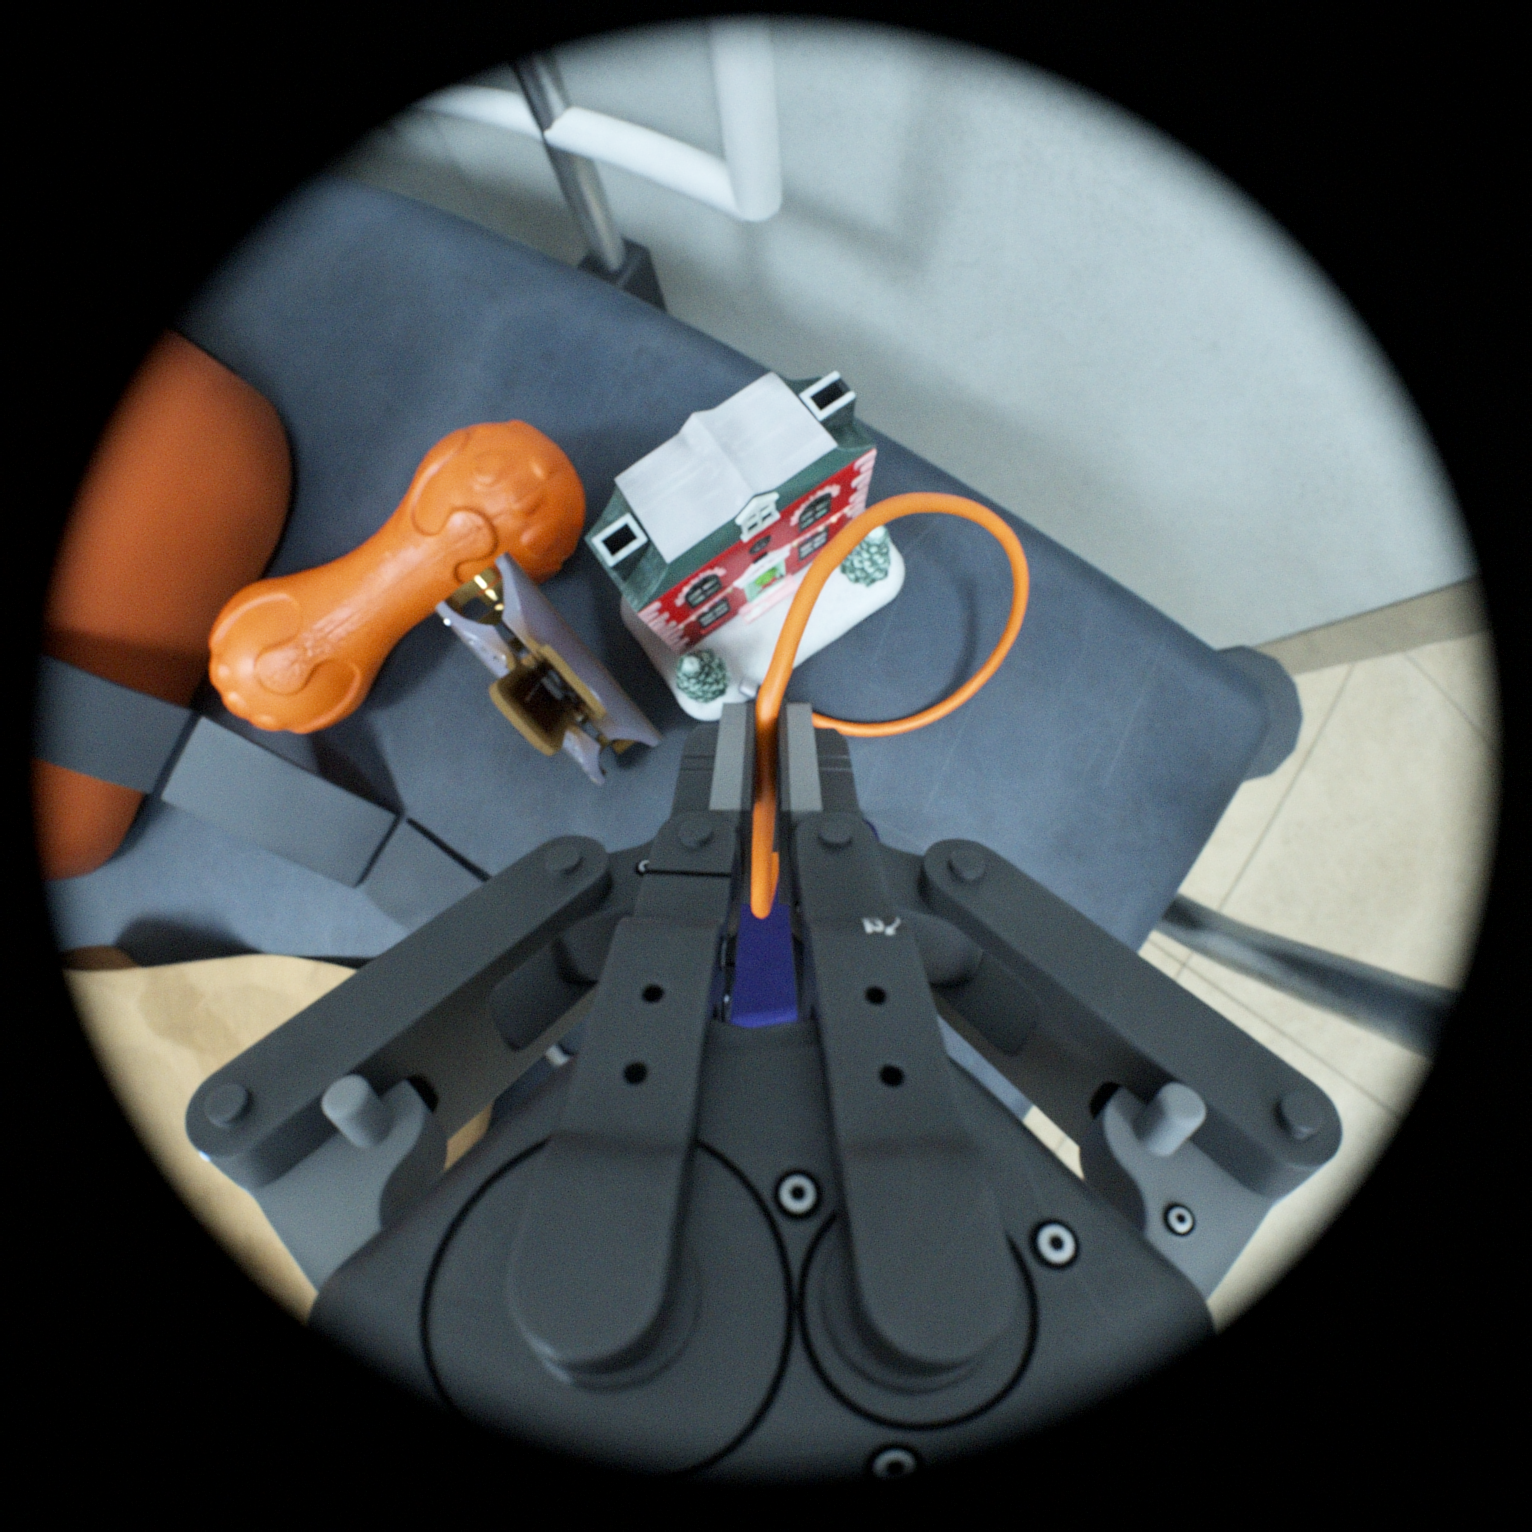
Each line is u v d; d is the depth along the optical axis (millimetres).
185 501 217
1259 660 337
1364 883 843
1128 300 307
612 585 269
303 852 254
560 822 266
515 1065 86
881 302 424
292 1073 62
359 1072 64
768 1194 56
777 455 169
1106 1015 70
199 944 275
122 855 280
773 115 210
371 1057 65
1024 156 264
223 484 232
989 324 385
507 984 95
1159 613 260
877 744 259
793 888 98
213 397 223
